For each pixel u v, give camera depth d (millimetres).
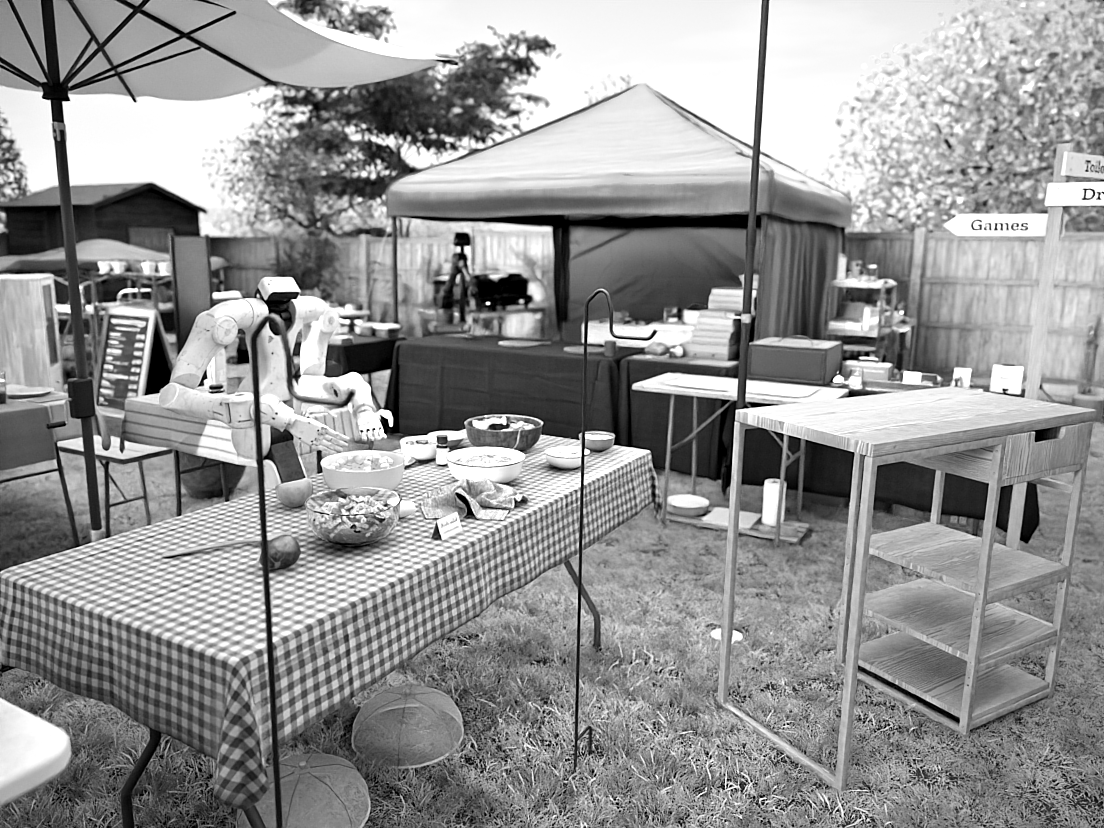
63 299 12983
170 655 1528
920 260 8770
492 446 2843
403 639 1816
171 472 5348
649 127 6457
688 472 5365
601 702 2685
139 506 4632
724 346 5501
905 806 2210
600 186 5780
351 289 12866
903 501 4336
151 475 5238
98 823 2097
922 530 3002
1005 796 2256
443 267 11927
